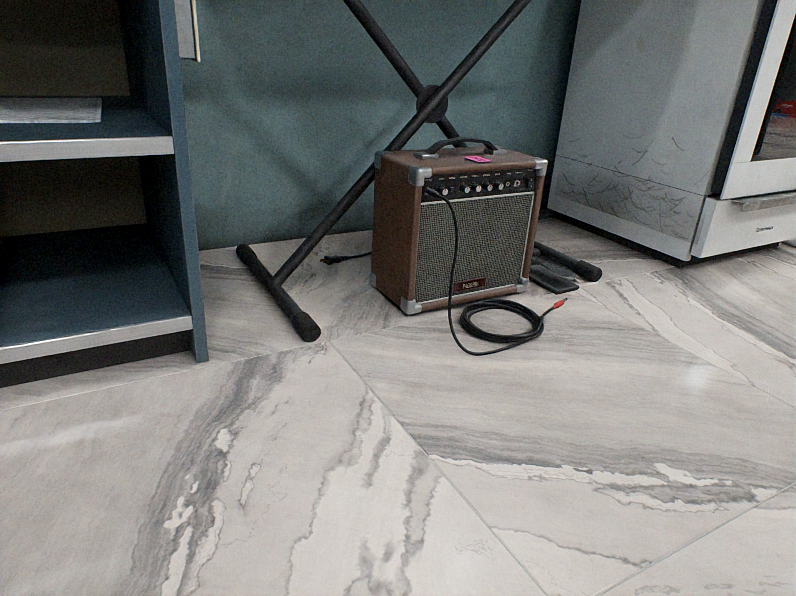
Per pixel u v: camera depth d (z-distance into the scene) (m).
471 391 0.913
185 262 0.876
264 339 1.031
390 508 0.680
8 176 1.149
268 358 0.973
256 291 1.216
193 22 0.837
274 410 0.842
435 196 1.026
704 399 0.927
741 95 1.269
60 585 0.566
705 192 1.366
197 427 0.797
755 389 0.963
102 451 0.743
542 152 1.836
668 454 0.797
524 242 1.224
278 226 1.492
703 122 1.339
